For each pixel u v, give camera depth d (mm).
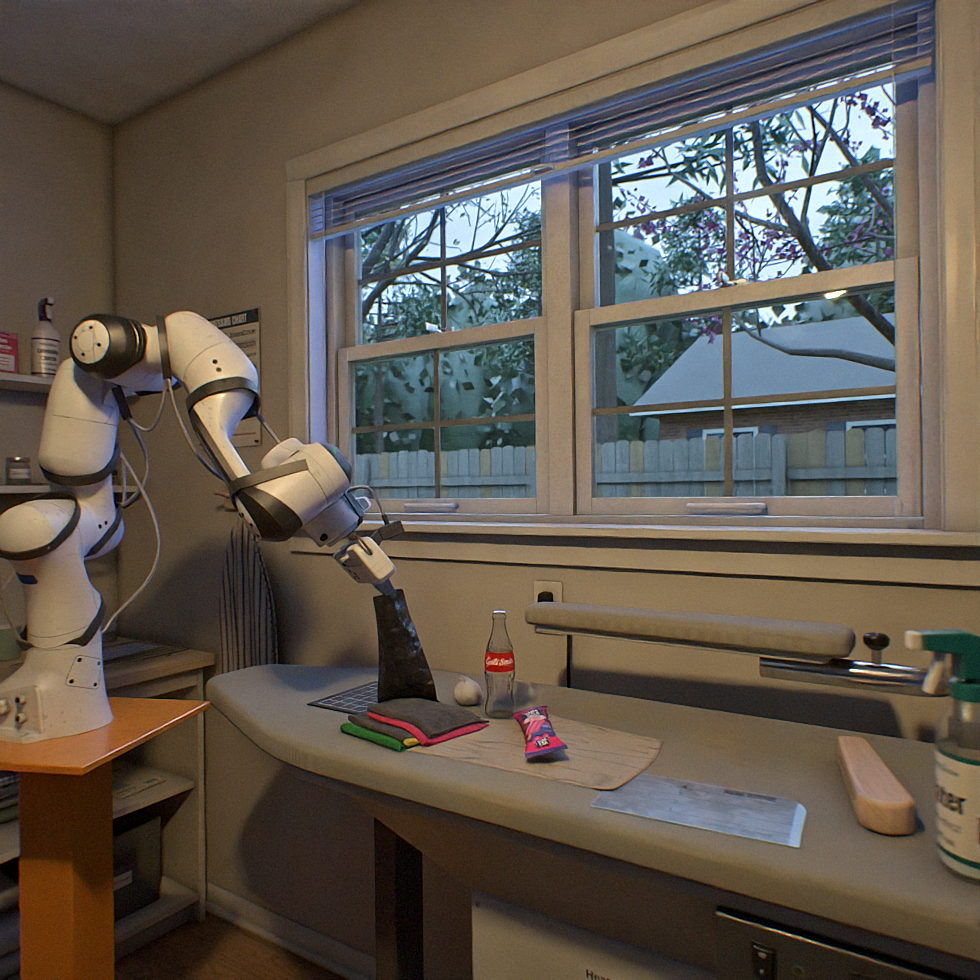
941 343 1206
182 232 2328
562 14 1584
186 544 2326
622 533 1456
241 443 2168
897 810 782
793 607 1334
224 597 2121
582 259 1684
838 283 1359
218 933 2123
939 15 1199
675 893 851
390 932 1290
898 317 1306
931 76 1267
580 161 1566
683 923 863
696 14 1407
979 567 1167
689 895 805
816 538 1261
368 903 1908
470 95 1696
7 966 1787
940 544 1162
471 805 926
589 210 1674
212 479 2252
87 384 1210
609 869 856
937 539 1164
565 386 1658
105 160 2522
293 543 2036
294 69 2042
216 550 2243
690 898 842
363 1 1900
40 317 2224
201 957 2014
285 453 1169
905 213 1330
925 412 1274
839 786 919
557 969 984
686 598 1442
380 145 1856
